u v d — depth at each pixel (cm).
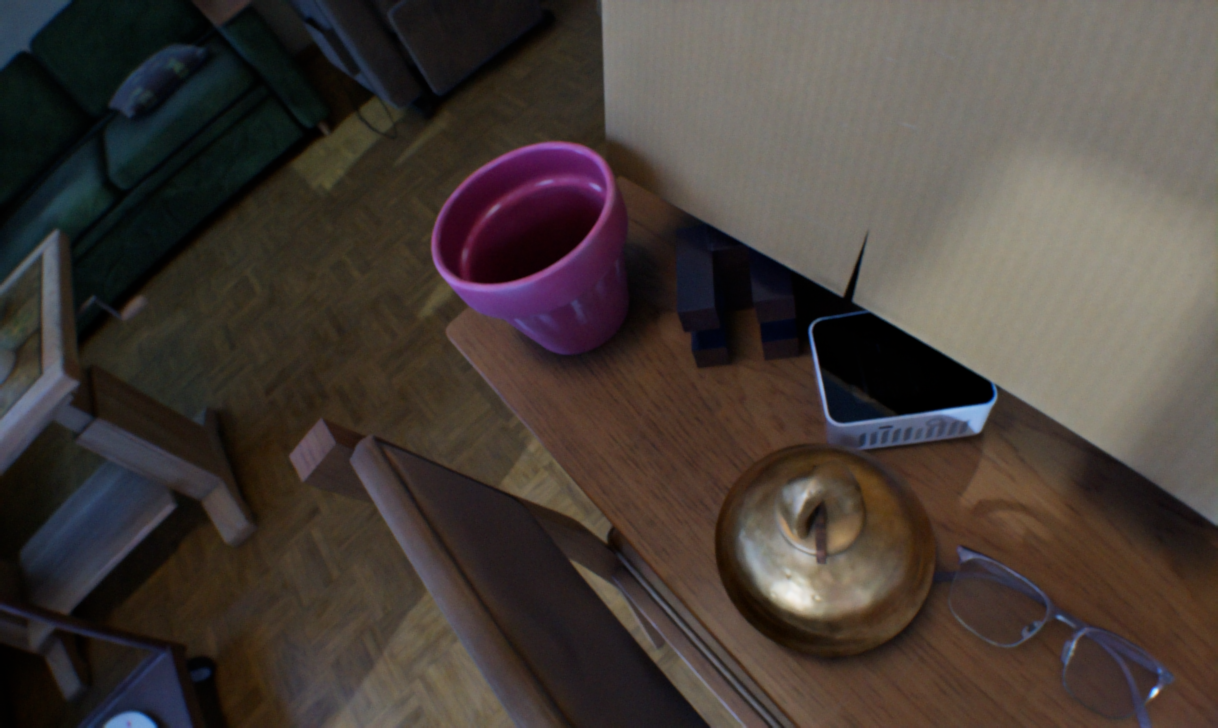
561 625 35.4
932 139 26.8
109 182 197.8
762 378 44.7
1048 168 23.4
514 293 39.9
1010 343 28.3
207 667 128.0
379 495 34.7
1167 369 22.9
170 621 142.3
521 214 50.2
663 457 43.9
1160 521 31.9
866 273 33.1
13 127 209.8
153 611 145.6
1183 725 26.2
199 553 150.7
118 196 201.7
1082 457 35.2
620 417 46.6
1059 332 26.1
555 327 45.4
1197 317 21.1
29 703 142.5
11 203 222.9
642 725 30.6
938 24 24.2
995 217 26.1
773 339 43.1
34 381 96.8
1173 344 22.3
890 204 30.0
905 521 29.4
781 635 30.7
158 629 142.2
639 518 42.1
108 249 209.1
